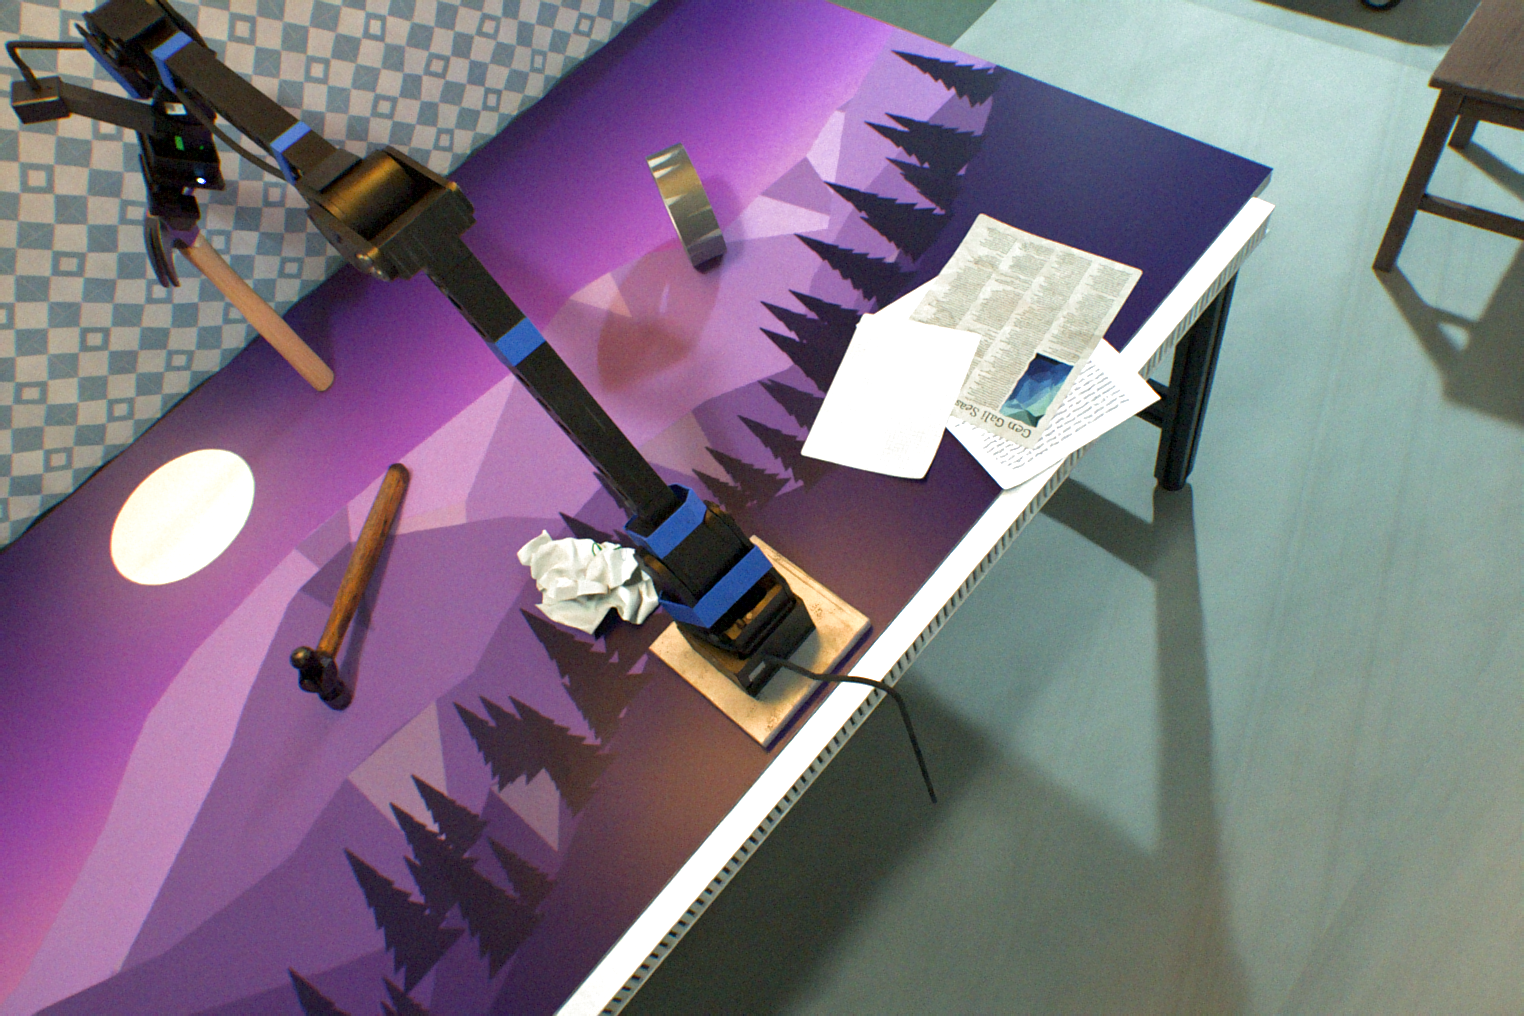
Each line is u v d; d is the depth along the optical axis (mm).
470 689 1134
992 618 1831
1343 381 1925
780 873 1684
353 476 1323
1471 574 1700
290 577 1262
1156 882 1565
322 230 829
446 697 1135
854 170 1420
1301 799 1582
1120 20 2544
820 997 1578
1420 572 1719
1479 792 1084
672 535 923
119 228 1291
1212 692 1690
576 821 1035
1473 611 1670
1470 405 1850
